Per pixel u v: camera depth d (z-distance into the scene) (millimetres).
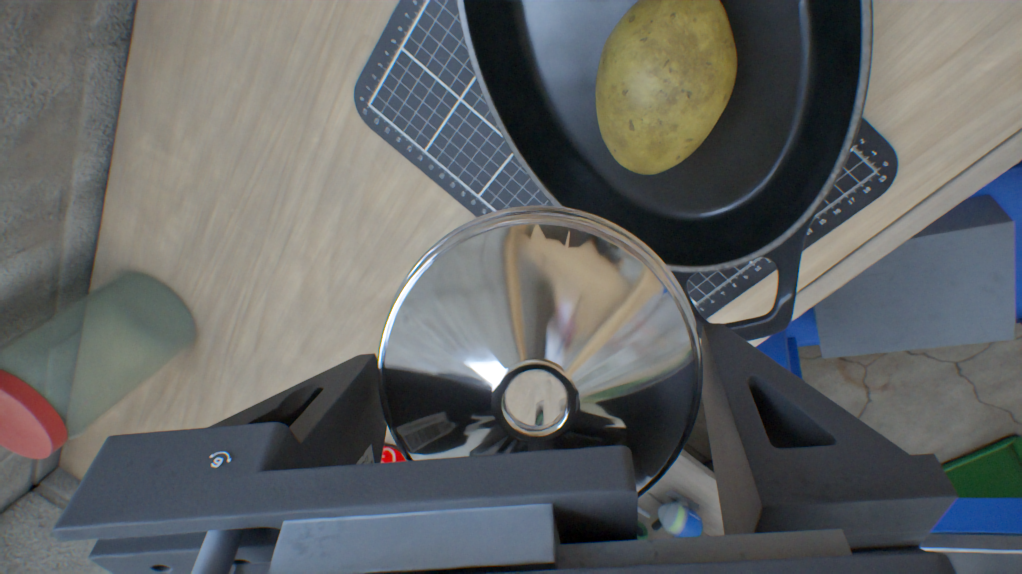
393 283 503
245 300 570
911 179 343
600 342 117
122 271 601
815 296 400
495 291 119
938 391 1404
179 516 87
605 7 334
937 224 929
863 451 107
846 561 71
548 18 346
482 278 121
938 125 325
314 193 476
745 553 80
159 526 87
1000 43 298
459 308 121
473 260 123
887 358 1396
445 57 381
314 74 418
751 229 358
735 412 116
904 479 102
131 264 591
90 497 91
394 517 85
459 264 124
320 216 487
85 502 90
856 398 1479
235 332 601
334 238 495
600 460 84
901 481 102
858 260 378
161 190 523
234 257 542
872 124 334
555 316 116
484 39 337
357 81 409
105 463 95
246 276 551
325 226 491
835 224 367
